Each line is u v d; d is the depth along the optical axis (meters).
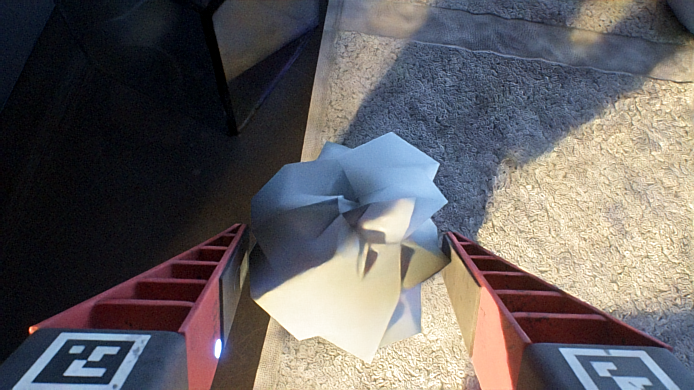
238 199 0.229
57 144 0.235
